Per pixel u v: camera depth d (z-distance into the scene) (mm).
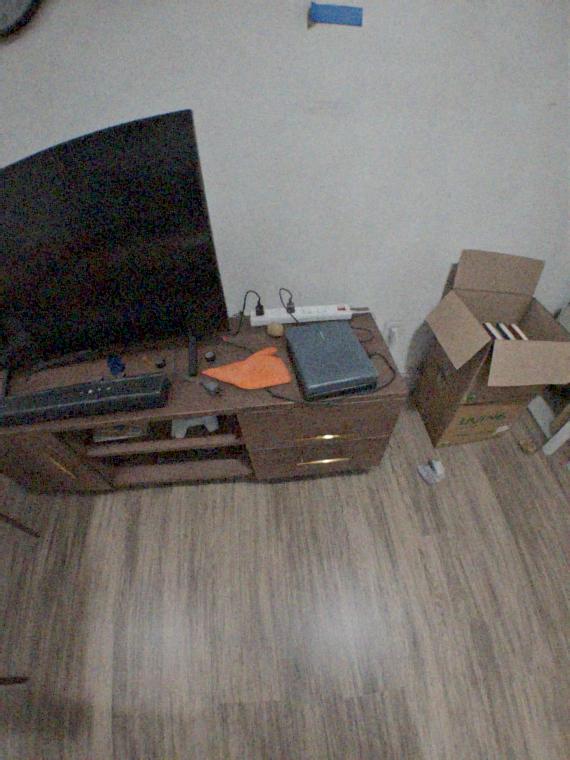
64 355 783
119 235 556
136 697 675
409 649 793
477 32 382
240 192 729
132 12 306
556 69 413
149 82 452
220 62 449
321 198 770
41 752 484
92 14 280
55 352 765
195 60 434
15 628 743
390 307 1114
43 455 792
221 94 513
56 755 492
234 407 733
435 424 1242
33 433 701
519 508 1078
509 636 778
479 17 348
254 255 894
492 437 1289
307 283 1000
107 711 629
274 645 816
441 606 873
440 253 938
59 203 462
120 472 1044
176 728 628
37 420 693
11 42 252
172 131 415
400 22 387
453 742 586
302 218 815
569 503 1069
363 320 965
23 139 455
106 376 817
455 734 602
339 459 920
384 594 913
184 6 324
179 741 602
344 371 729
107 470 997
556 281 1035
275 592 925
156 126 400
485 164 683
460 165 692
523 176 700
